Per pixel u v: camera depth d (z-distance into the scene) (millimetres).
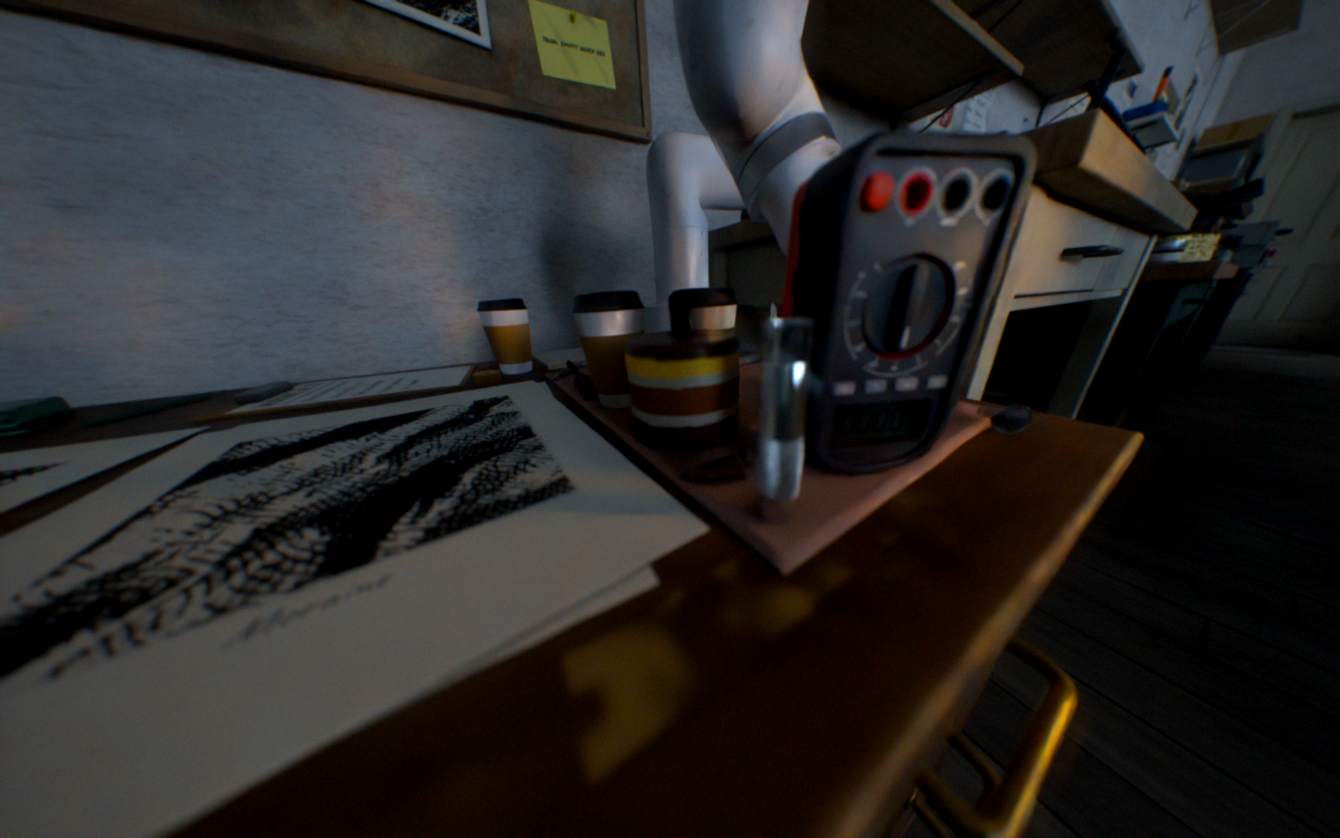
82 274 387
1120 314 758
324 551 142
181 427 312
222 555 142
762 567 130
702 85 204
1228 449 1427
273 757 77
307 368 507
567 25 533
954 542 139
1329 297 3137
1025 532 144
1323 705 570
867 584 121
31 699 91
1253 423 1670
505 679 95
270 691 91
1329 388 2139
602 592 120
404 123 483
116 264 396
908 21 642
